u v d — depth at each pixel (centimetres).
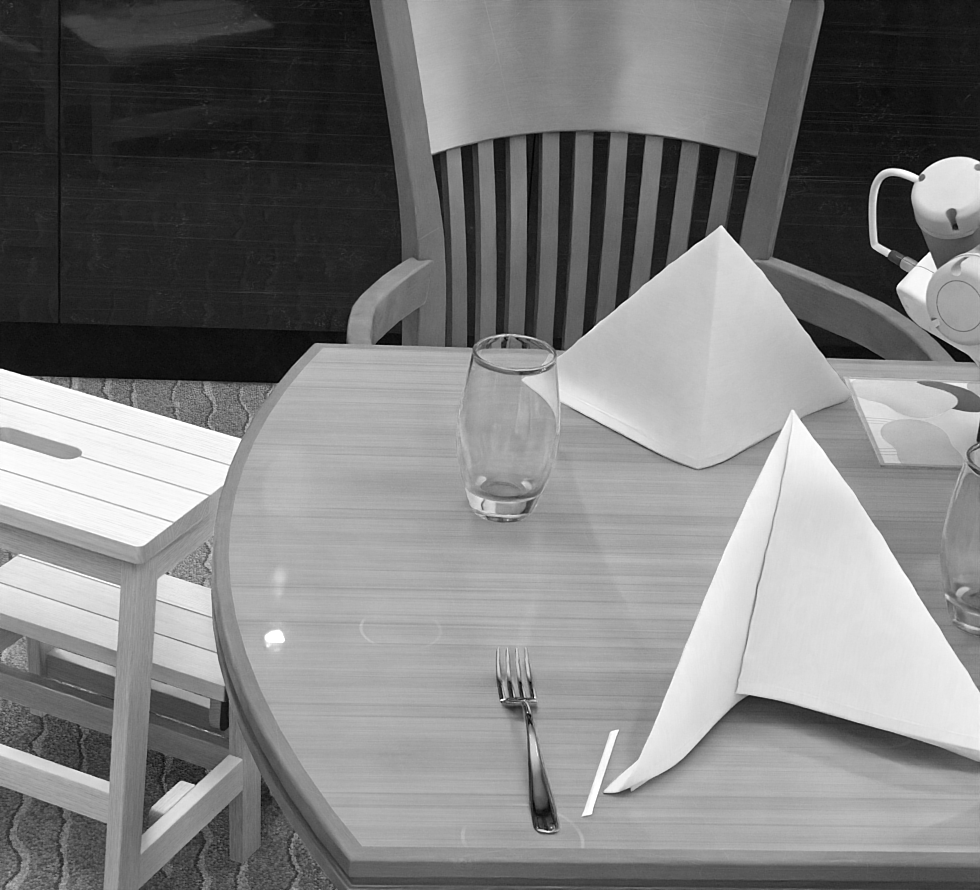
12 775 266.9
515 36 280.8
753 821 173.4
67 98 371.1
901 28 377.1
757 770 178.7
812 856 170.5
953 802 177.1
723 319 211.7
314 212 381.9
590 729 181.7
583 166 286.0
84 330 390.4
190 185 378.4
